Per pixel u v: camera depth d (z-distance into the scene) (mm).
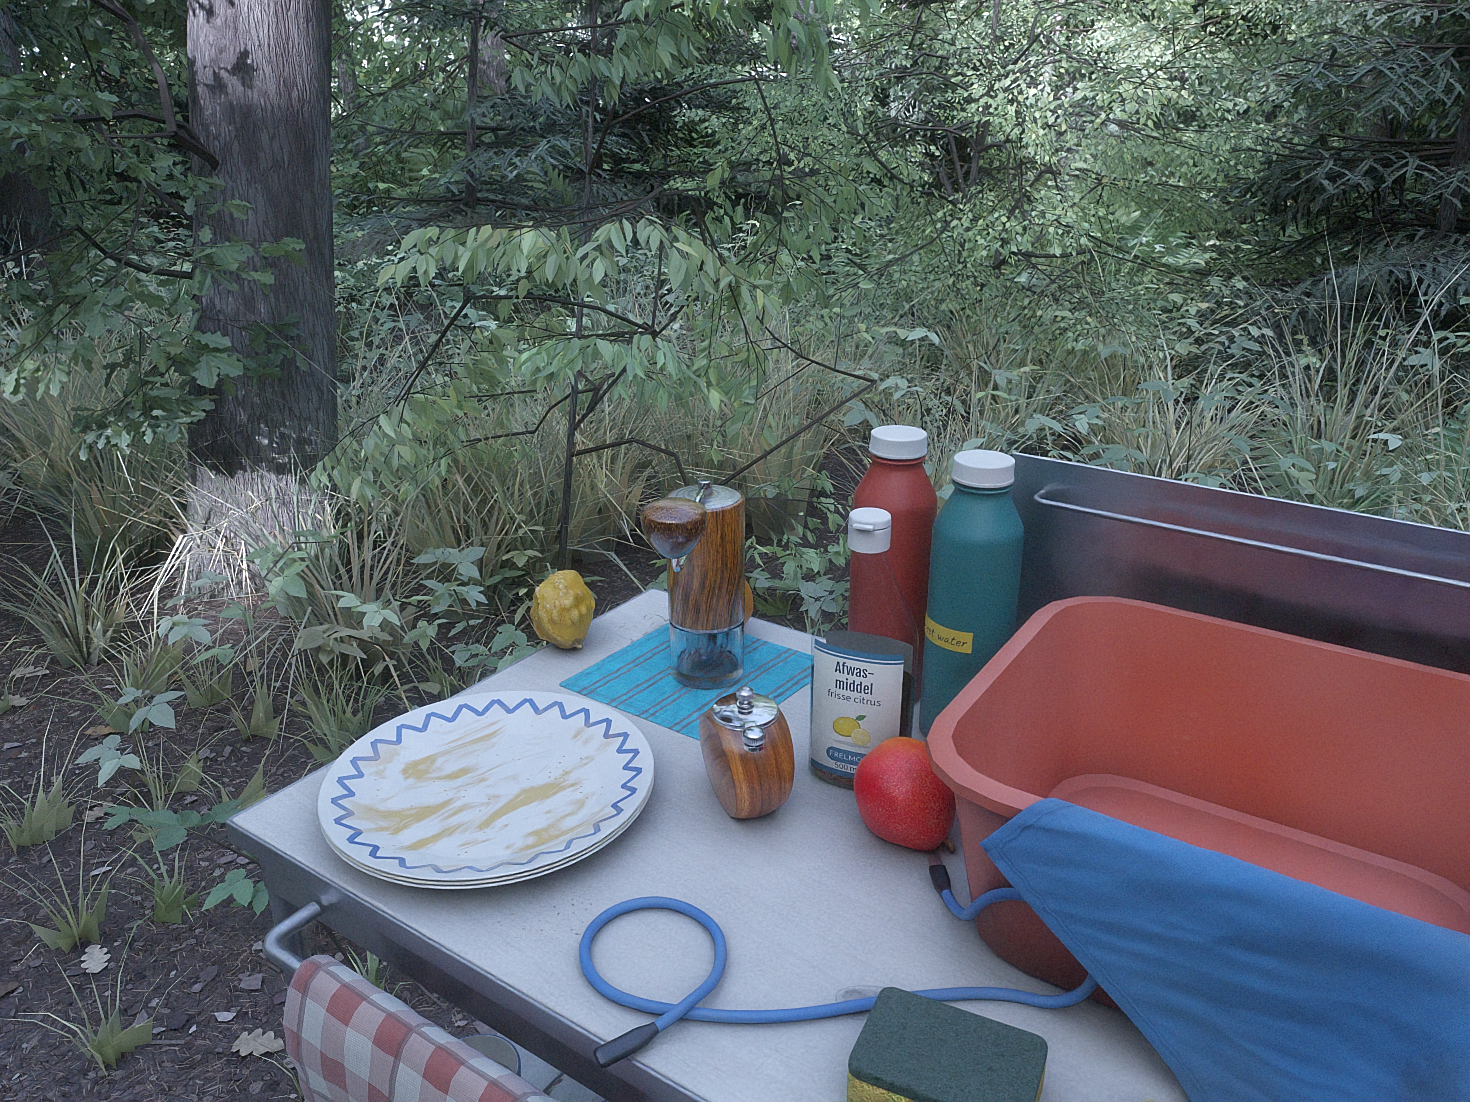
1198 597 861
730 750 788
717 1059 618
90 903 1799
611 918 719
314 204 2976
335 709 2377
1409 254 4495
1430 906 730
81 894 1840
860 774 785
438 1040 660
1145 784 854
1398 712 751
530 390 2866
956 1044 588
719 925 718
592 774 861
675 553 829
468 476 3183
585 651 1075
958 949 698
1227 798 824
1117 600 843
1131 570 885
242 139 2832
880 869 771
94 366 4358
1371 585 788
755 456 3348
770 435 2514
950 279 4603
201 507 3060
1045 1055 582
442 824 802
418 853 767
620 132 8426
